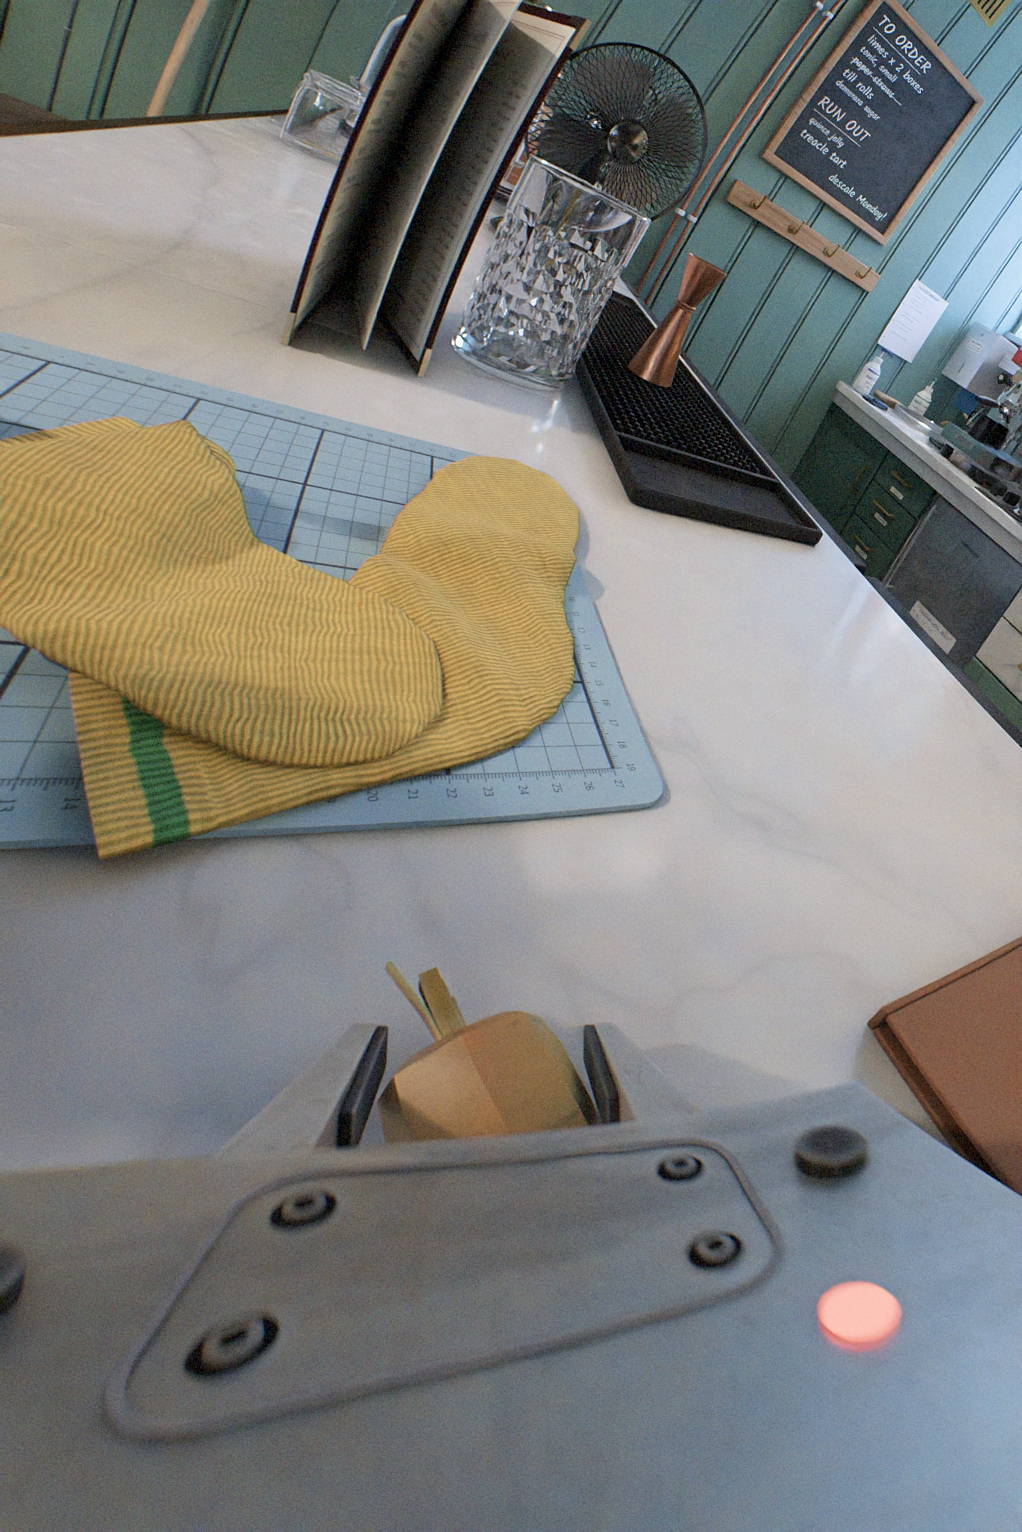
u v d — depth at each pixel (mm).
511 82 242
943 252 2285
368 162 220
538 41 236
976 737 335
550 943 110
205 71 600
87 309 118
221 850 70
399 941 85
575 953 112
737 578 327
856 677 315
